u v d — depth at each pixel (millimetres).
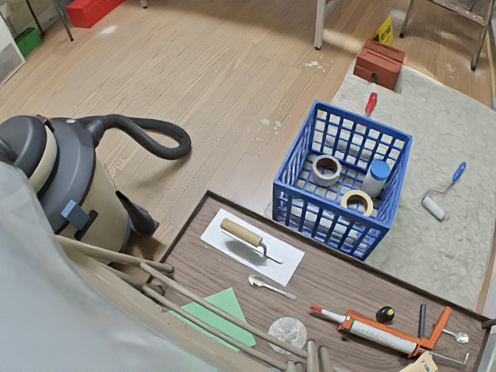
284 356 772
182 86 1476
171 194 1192
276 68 1497
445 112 1320
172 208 1163
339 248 1014
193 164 1251
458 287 930
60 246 412
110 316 298
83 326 211
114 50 1698
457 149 1213
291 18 1726
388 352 746
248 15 1764
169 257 930
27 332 133
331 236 1066
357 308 820
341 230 1011
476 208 1070
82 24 1877
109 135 1361
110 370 164
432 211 1062
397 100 1363
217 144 1290
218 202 1010
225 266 908
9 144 625
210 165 1243
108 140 1346
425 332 758
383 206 1027
